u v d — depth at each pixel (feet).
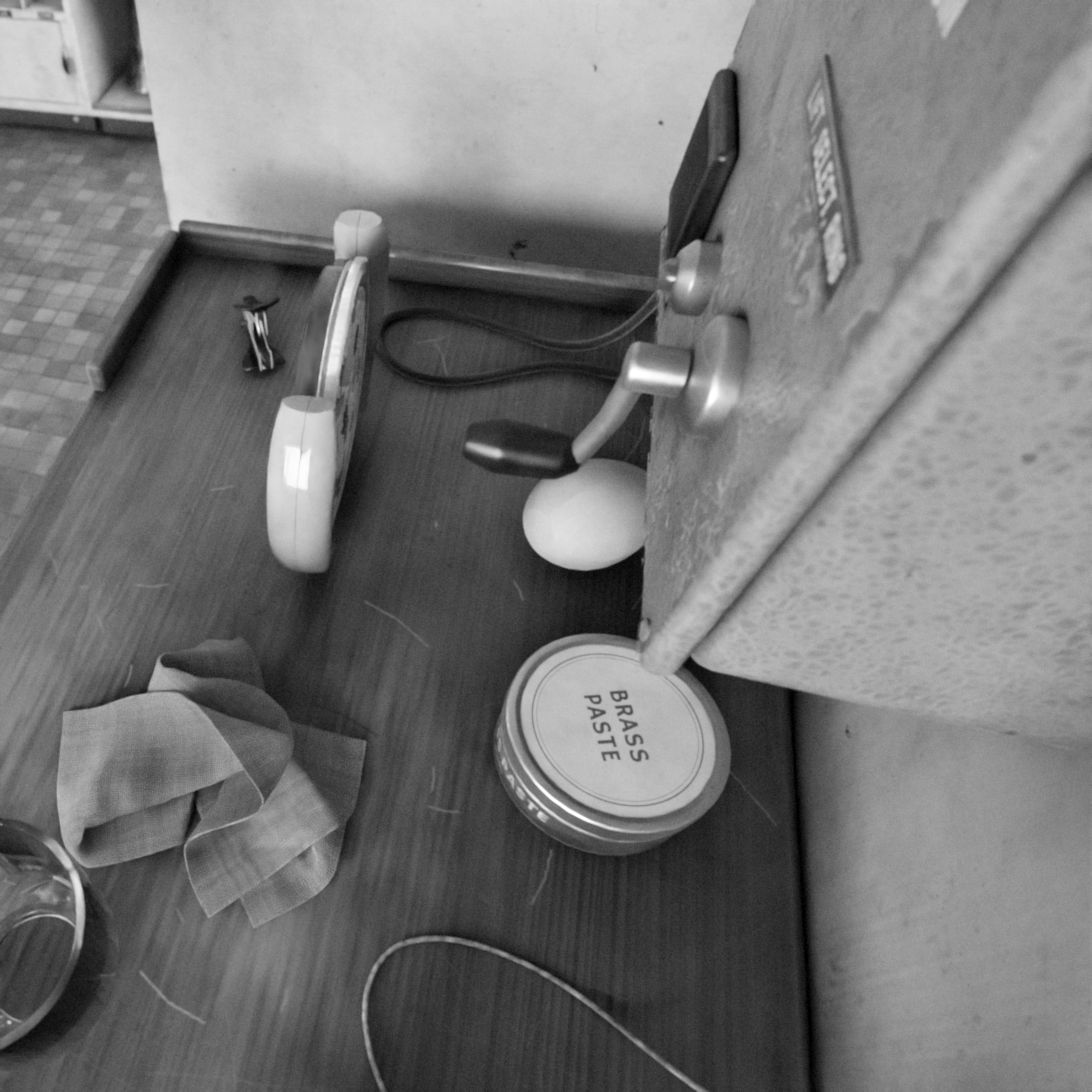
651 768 1.164
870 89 0.571
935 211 0.446
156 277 1.995
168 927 1.213
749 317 0.727
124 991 1.169
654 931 1.164
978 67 0.435
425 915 1.198
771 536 0.632
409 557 1.554
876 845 1.057
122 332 1.878
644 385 0.765
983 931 0.845
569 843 1.224
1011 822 0.840
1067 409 0.491
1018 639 0.653
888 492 0.578
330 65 2.067
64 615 1.536
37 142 8.202
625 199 2.111
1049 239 0.427
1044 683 0.684
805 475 0.576
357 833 1.271
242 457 1.727
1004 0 0.424
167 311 2.014
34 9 7.327
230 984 1.165
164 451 1.752
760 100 0.848
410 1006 1.133
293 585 1.537
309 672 1.433
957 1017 0.855
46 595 1.564
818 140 0.640
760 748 1.301
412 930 1.188
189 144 2.361
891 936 0.988
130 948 1.201
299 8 1.983
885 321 0.480
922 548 0.609
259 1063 1.108
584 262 2.283
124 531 1.638
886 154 0.523
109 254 7.060
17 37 7.557
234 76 2.163
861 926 1.051
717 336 0.726
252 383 1.850
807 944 1.166
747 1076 1.061
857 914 1.065
